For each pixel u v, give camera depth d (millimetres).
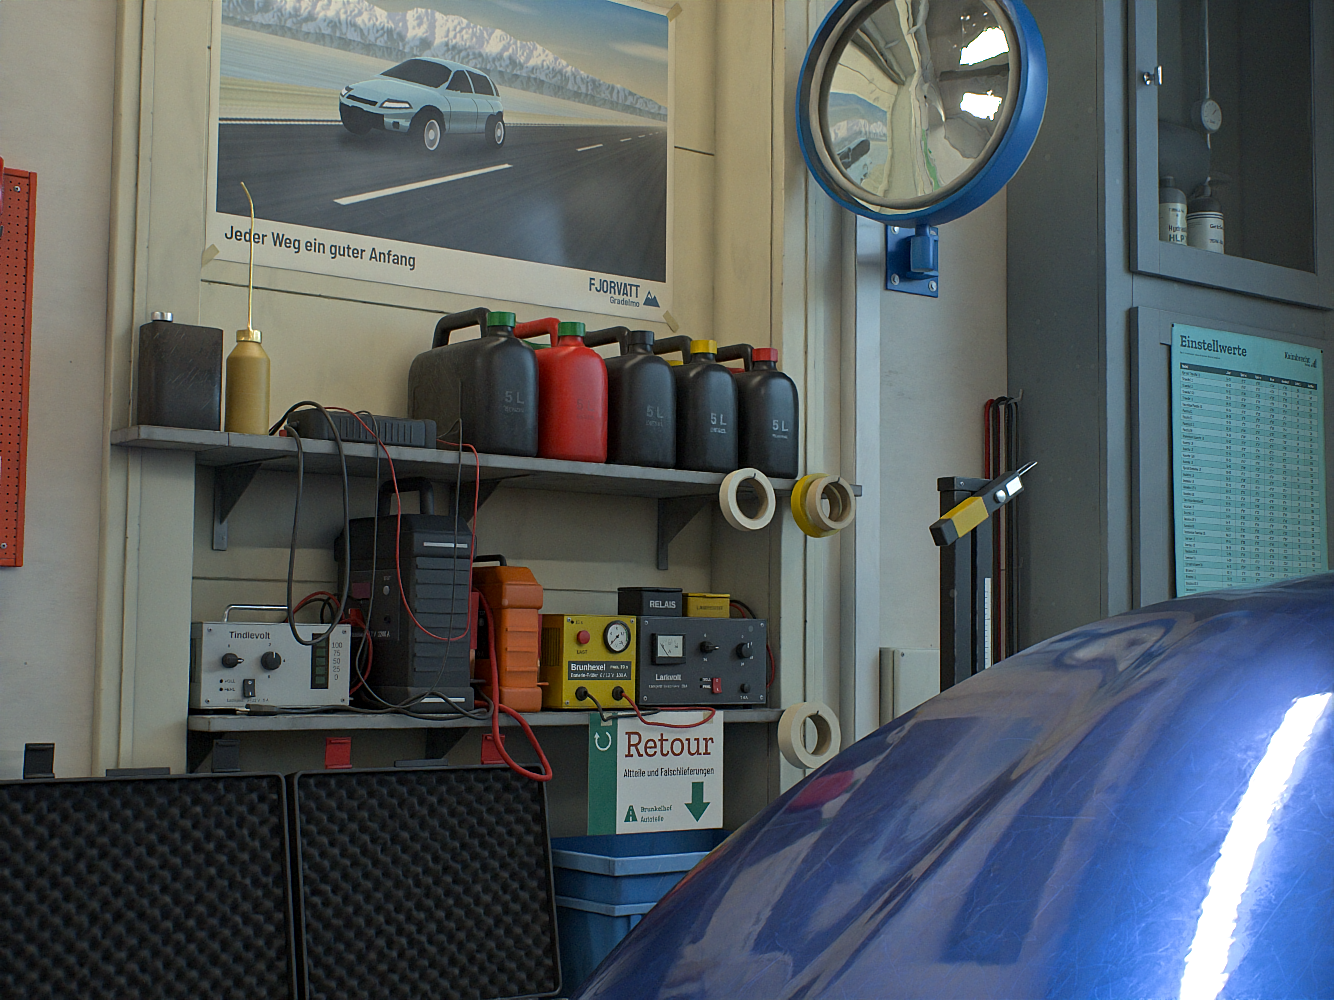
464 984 3137
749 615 3819
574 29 3785
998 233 4238
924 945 1607
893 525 3992
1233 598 1953
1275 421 4309
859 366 3897
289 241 3381
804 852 1905
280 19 3394
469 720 3225
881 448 3983
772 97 3858
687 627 3579
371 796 3129
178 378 2921
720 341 3939
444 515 3544
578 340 3415
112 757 2919
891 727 2106
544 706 3419
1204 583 4121
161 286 3009
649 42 3898
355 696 3301
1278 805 1526
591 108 3800
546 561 3676
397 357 3502
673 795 3476
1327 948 1355
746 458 3631
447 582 3222
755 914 1844
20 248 2888
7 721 2855
